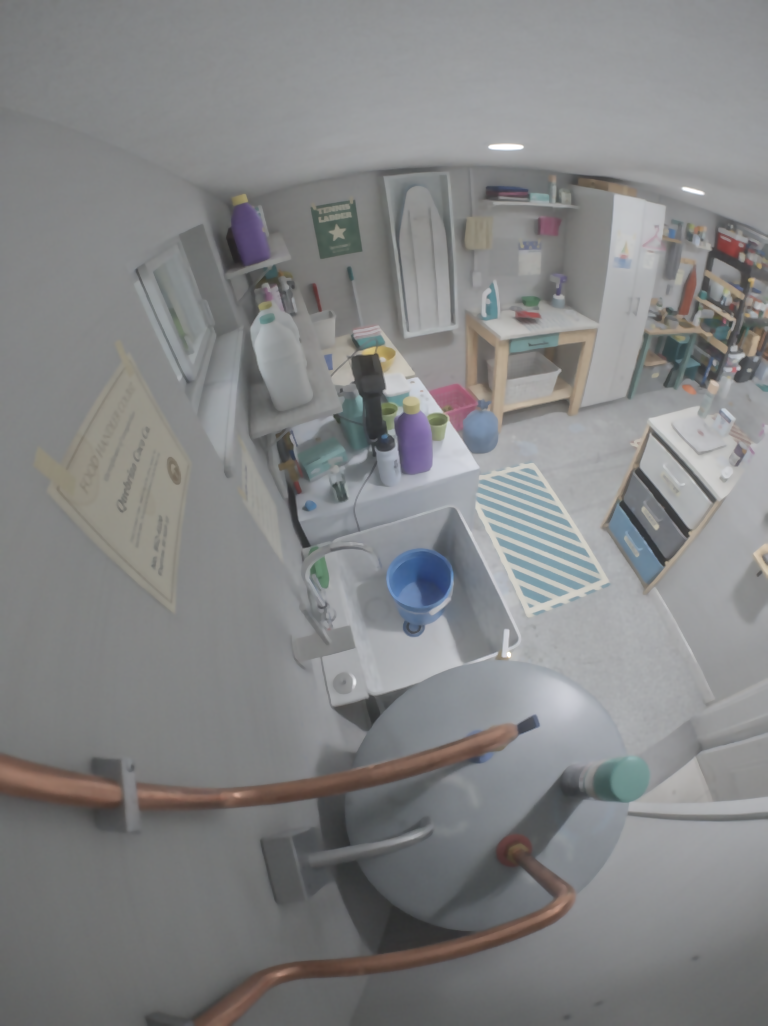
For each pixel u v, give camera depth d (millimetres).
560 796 438
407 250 1974
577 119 480
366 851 340
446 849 421
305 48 207
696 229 1895
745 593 1048
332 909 370
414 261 2030
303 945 244
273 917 240
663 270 2330
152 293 702
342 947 313
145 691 262
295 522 1403
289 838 318
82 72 94
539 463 2567
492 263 2217
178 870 178
